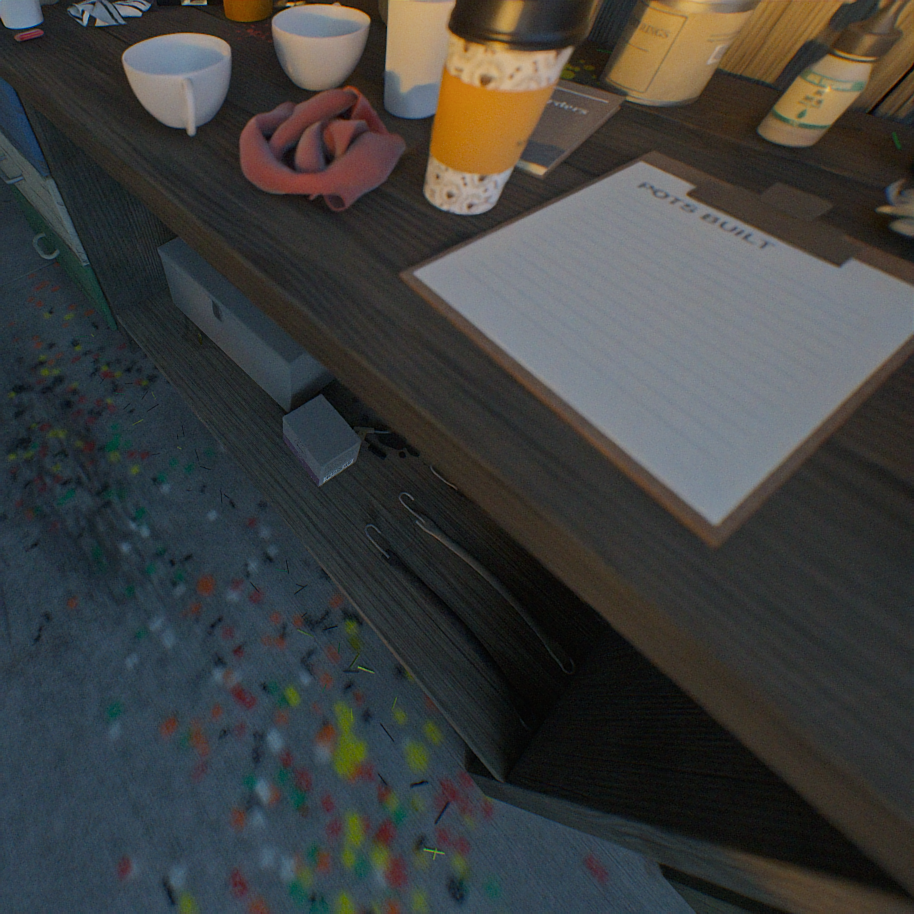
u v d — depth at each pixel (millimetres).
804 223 368
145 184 457
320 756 832
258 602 990
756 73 557
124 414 1292
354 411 1070
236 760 832
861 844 191
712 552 227
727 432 260
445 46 450
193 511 1116
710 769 394
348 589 837
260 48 654
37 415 1296
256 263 369
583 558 235
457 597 825
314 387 1071
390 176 442
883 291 325
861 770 177
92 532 1091
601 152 460
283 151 433
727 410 269
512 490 252
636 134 480
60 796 807
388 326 324
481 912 714
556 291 333
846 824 192
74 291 1608
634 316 316
